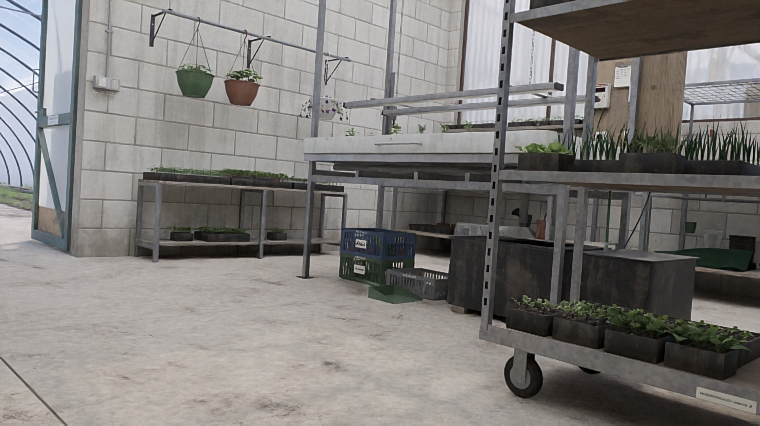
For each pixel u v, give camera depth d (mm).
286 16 5089
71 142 4175
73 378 1670
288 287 3420
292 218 5278
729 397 1313
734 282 4495
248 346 2119
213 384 1697
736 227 4494
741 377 1398
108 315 2446
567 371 2071
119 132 4197
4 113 16806
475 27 6449
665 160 1460
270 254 5009
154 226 4072
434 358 2124
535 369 1725
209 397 1593
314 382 1773
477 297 2926
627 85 4570
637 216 5029
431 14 6346
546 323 1683
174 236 4303
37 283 3036
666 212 4861
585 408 1703
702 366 1390
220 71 4699
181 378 1730
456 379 1895
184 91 4193
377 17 5813
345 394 1687
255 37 4895
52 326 2214
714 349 1412
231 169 4827
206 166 4673
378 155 3240
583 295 2531
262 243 4657
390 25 4209
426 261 5263
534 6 1735
